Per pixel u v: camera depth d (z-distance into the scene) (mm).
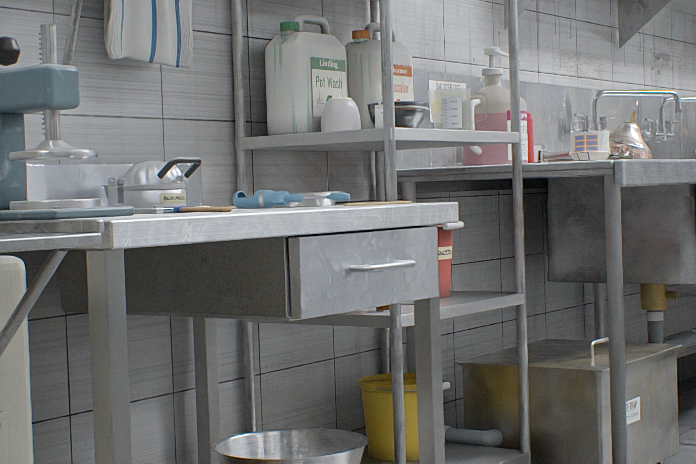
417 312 2461
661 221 3703
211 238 1882
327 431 2575
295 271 2081
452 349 3771
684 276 3673
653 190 3713
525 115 3405
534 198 4208
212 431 2795
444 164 3648
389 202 2465
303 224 2063
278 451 2580
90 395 2603
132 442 2698
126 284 2301
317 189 3238
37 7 2500
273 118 2944
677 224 3675
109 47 2536
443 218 2418
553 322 4312
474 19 3897
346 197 2234
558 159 3427
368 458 3189
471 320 3864
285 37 2935
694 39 5421
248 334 2964
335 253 2154
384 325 2739
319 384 3236
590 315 4551
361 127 3117
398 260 2303
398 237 2313
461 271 3818
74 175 2539
